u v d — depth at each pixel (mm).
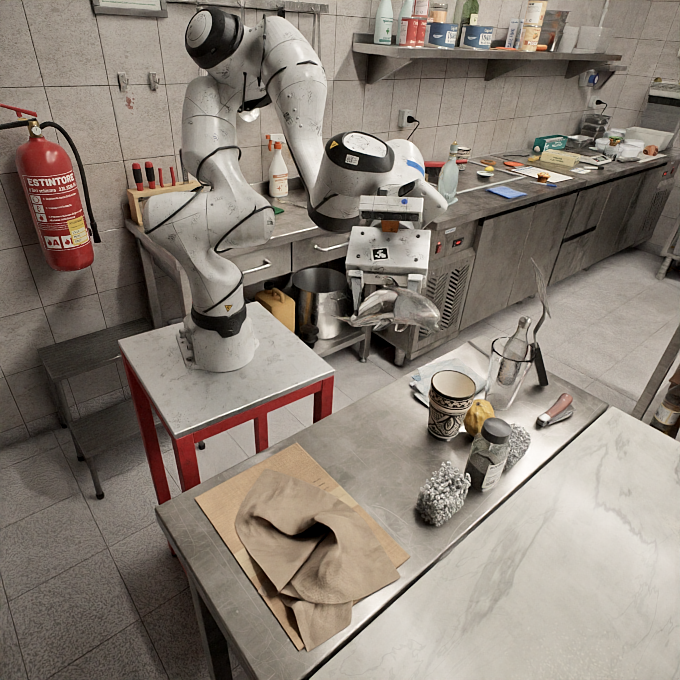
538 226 2738
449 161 2163
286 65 818
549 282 3228
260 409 1033
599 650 634
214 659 1003
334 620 641
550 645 635
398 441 931
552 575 718
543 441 954
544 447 940
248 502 786
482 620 657
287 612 648
